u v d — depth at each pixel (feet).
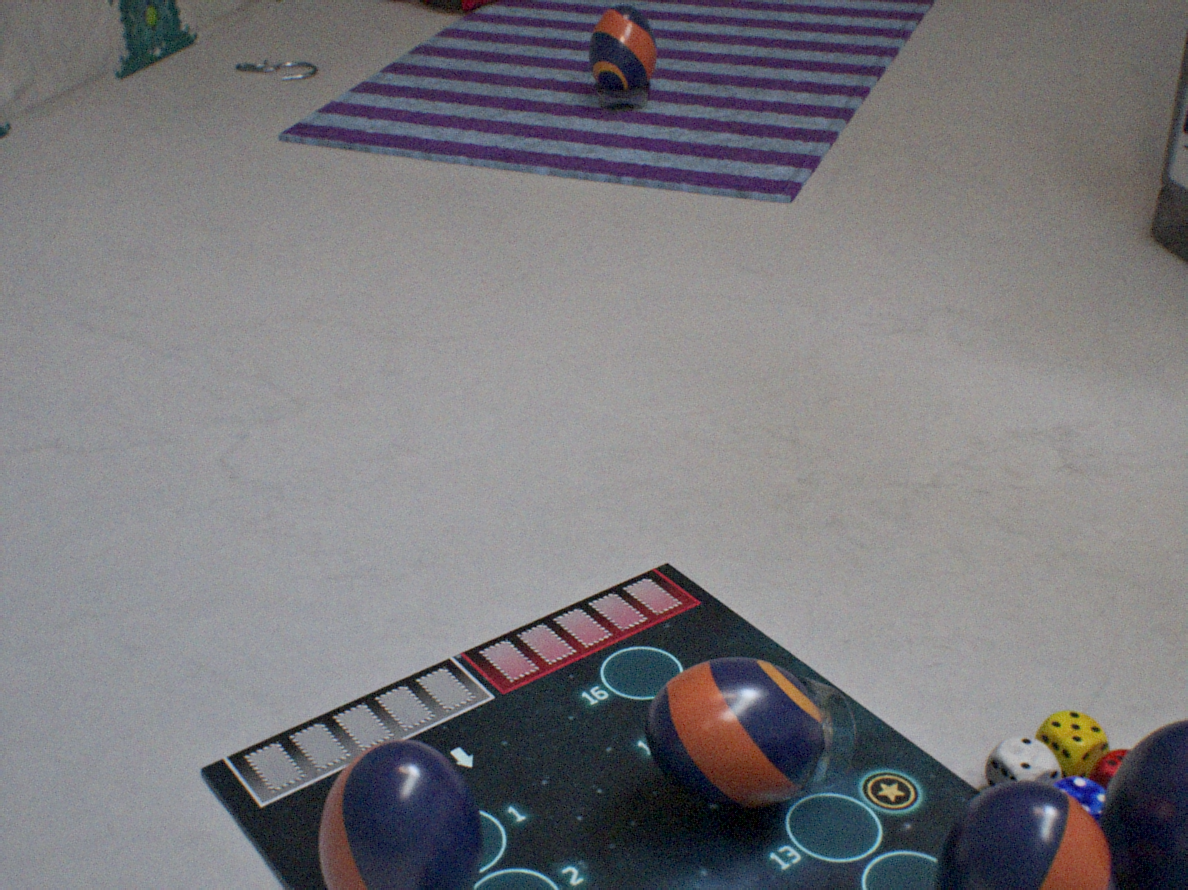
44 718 1.742
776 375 2.384
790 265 2.726
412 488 2.129
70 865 1.555
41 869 1.552
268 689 1.772
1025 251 2.750
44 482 2.162
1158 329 2.484
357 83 3.630
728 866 1.522
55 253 2.824
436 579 1.946
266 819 1.589
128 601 1.922
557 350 2.471
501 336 2.516
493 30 3.924
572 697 1.738
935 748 1.668
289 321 2.577
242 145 3.290
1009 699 1.734
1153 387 2.326
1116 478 2.116
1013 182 3.022
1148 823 1.371
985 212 2.902
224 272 2.747
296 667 1.804
